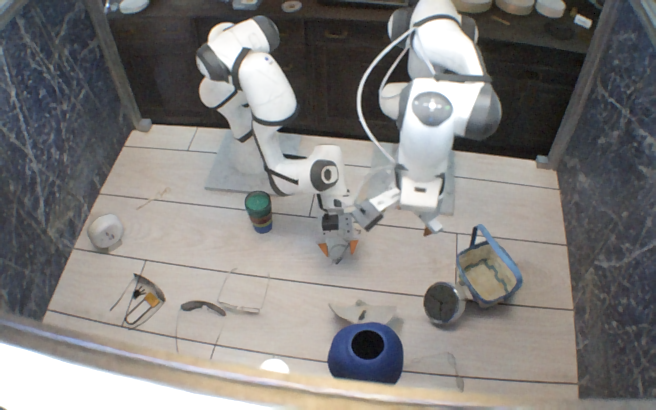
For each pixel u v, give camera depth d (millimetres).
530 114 2723
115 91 1782
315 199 1743
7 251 1272
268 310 1502
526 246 1622
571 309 1482
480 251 1523
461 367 1388
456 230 1663
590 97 1487
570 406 500
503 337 1438
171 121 3076
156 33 2519
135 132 1958
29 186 1351
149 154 1883
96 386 590
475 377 1369
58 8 1332
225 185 1764
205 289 1543
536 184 1777
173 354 544
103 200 1754
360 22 2325
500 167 1824
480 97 865
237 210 1720
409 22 1126
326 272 1577
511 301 1507
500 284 1527
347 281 1558
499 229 1663
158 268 1587
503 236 1647
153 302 1503
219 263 1598
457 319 1477
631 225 1142
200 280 1562
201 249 1629
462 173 1807
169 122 3085
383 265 1590
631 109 1178
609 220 1284
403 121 882
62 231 1555
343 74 2631
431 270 1577
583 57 2339
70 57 1455
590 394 1234
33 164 1358
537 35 2361
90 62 1578
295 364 1403
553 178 1794
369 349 1404
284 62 2608
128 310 1498
